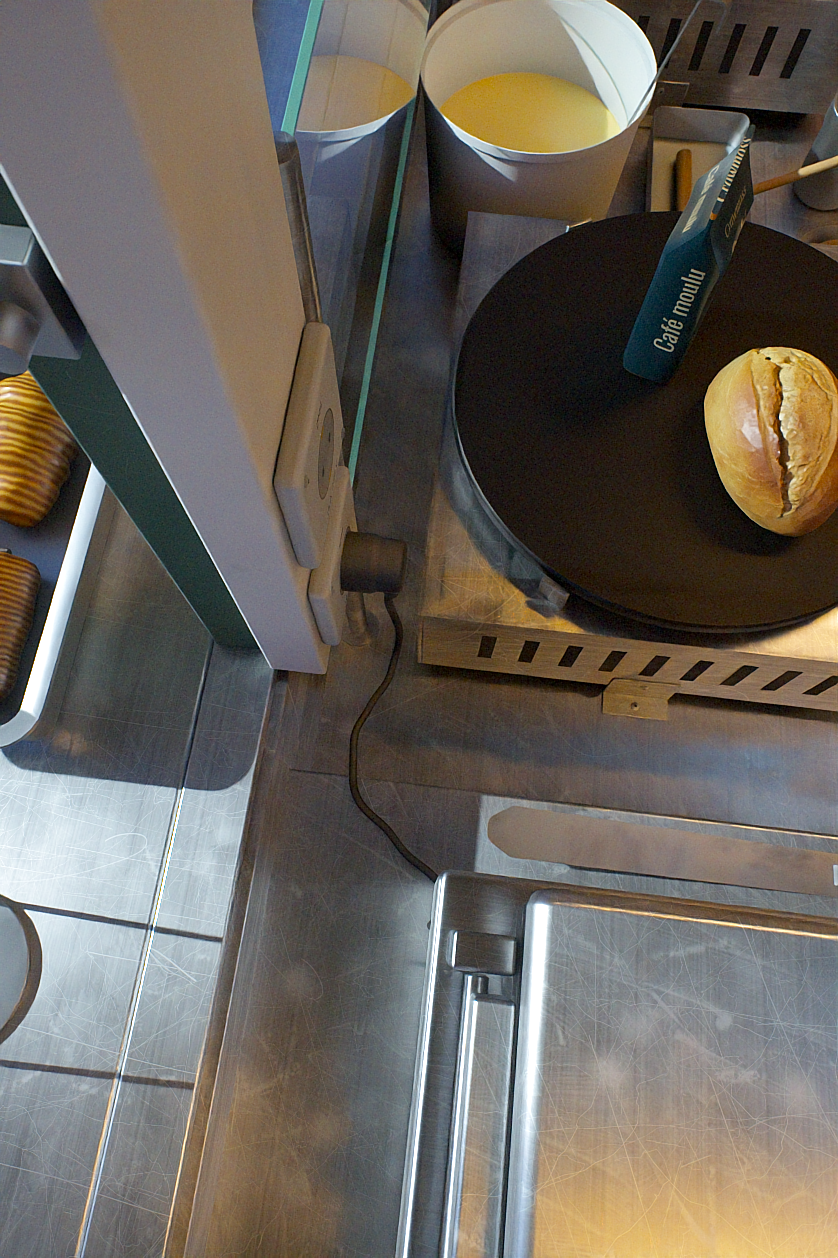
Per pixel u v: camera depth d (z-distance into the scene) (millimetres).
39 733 541
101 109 176
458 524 672
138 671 574
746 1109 373
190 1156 485
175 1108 481
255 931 567
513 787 744
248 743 554
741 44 935
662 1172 364
